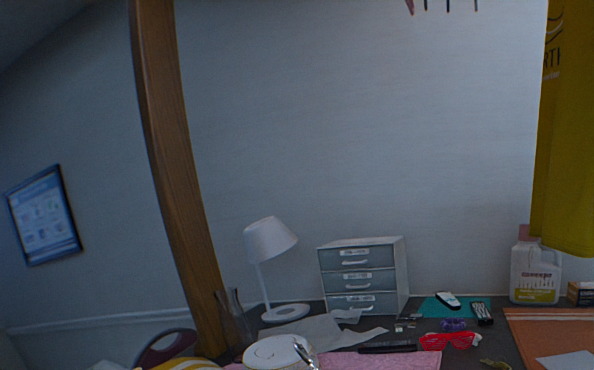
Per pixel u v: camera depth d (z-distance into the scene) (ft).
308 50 2.963
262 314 4.057
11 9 1.639
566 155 1.776
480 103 3.217
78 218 3.999
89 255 4.334
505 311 3.671
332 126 3.417
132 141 3.439
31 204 3.797
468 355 2.747
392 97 3.233
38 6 1.865
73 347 5.377
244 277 4.447
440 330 3.261
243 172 3.706
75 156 3.481
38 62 2.632
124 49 2.767
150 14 1.509
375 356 2.767
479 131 3.375
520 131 3.337
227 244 4.206
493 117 3.284
